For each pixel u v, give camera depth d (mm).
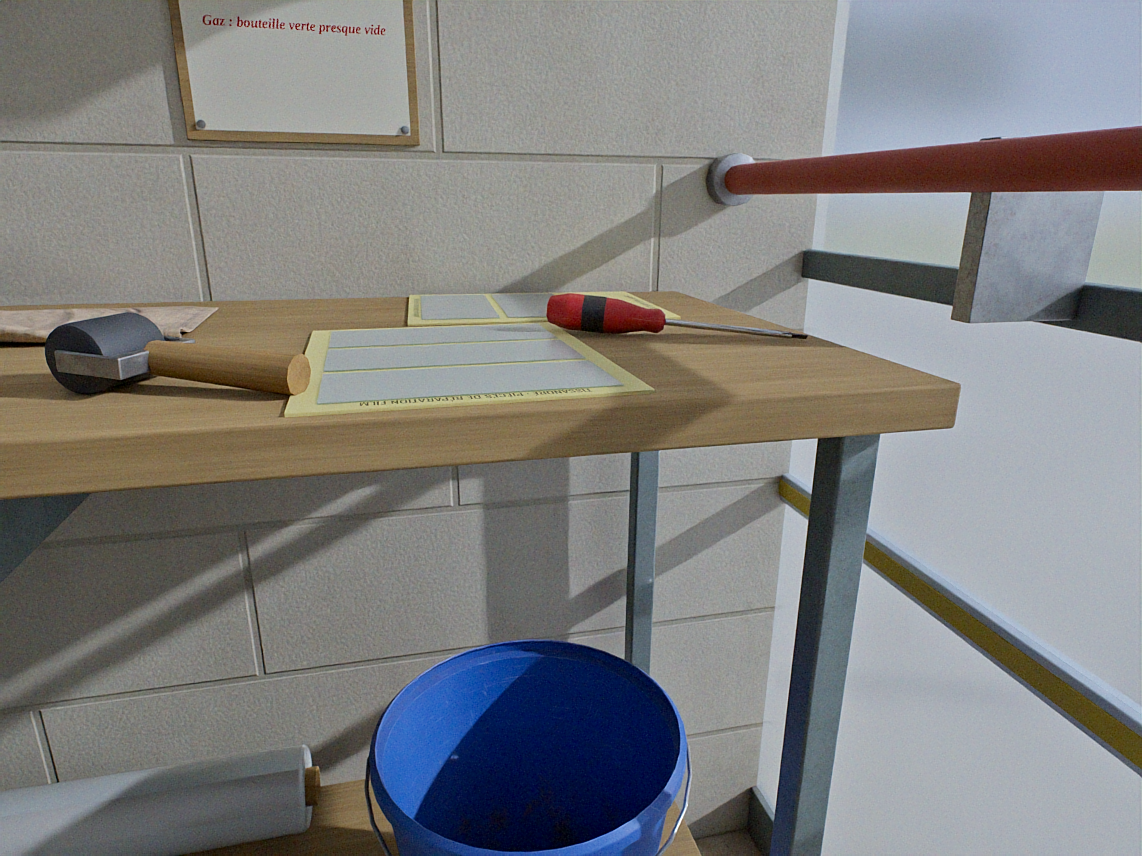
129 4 697
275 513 877
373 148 784
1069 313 565
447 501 925
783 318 961
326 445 368
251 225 778
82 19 691
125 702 903
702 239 902
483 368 464
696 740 1144
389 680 982
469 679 810
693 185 880
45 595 841
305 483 875
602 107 828
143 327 427
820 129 897
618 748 808
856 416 439
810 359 515
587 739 833
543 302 763
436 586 957
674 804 949
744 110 867
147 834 817
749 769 1190
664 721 732
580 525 981
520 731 845
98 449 343
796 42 858
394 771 709
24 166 715
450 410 384
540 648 835
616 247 880
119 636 876
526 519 959
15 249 734
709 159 875
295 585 910
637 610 970
